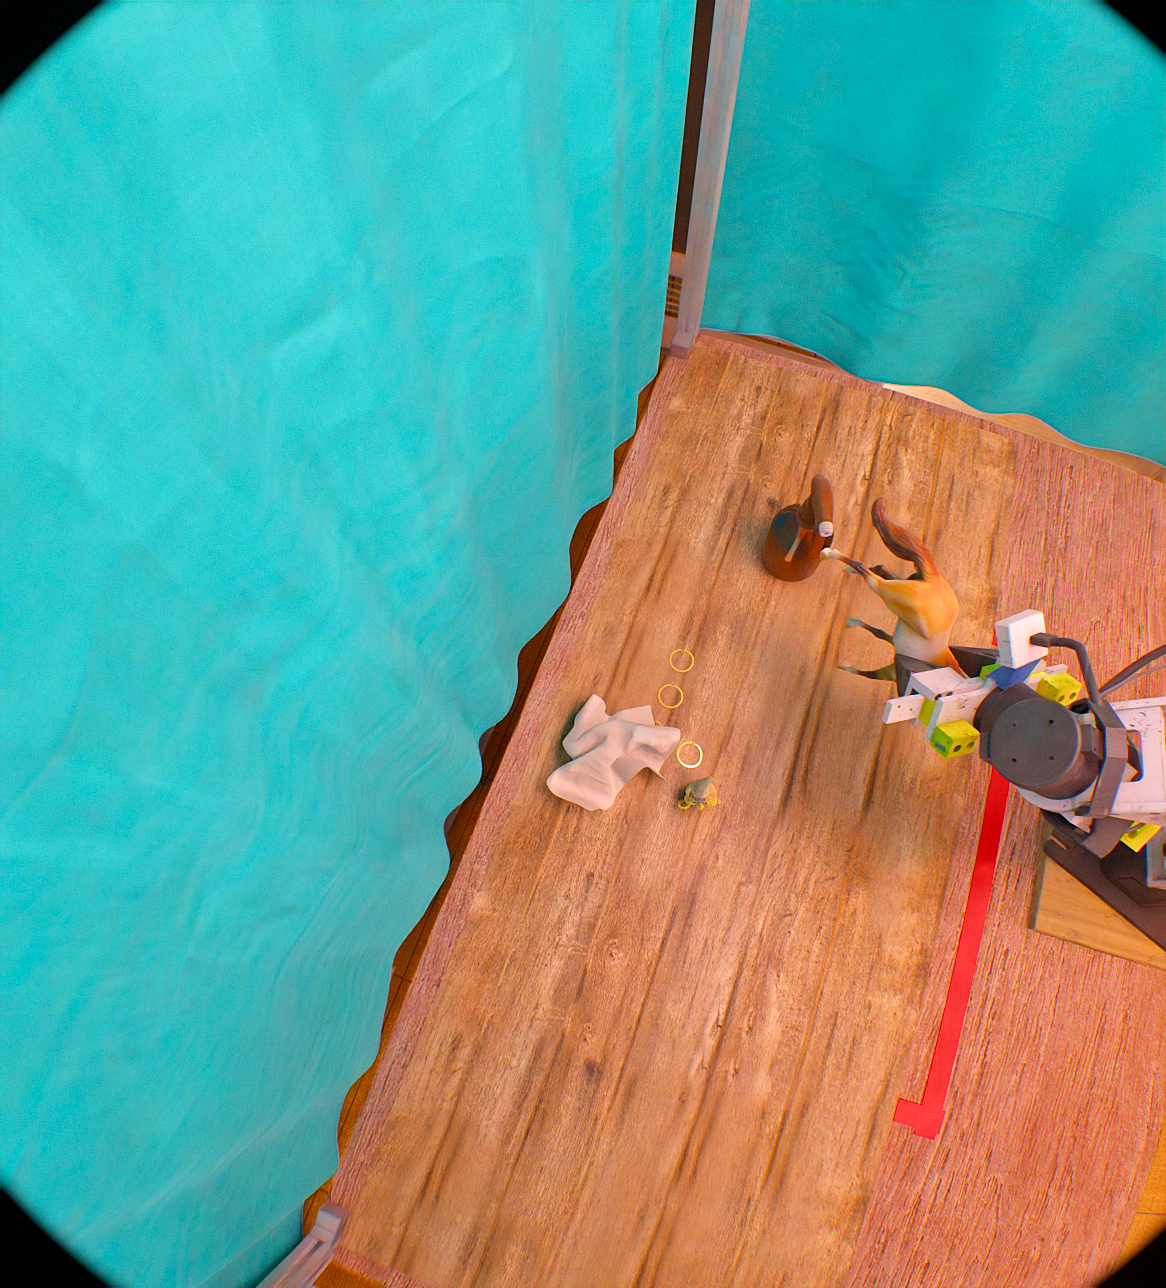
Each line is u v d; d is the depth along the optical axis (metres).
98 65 0.155
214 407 0.242
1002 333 0.909
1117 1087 0.710
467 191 0.369
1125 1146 0.685
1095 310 0.827
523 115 0.368
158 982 0.328
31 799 0.209
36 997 0.244
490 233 0.405
